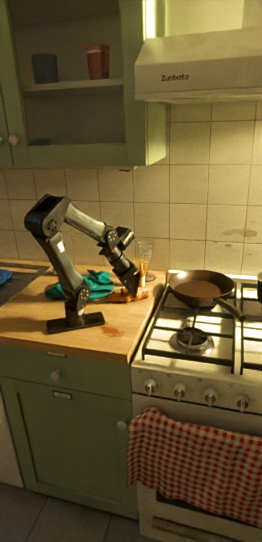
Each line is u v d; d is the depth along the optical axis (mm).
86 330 1111
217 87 800
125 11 922
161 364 1009
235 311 1038
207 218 1381
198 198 1360
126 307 1239
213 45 817
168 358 1033
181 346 1086
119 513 1347
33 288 1408
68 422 1230
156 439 1002
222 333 1143
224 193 1326
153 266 1528
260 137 1218
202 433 944
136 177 1394
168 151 1321
